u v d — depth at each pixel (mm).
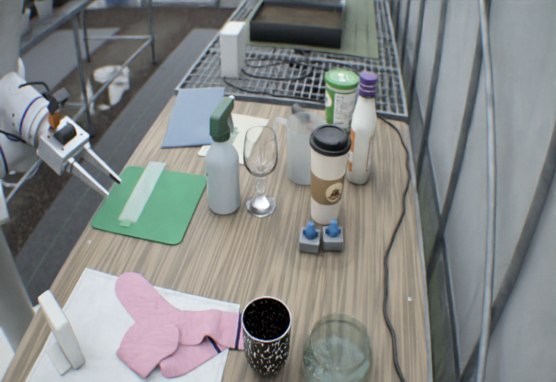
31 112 873
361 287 785
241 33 1376
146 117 2796
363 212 938
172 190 976
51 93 867
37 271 1777
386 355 676
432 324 1639
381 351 682
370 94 918
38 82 863
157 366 650
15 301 1191
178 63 3442
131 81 3215
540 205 537
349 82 1099
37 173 2334
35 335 667
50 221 2030
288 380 644
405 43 2219
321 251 852
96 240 855
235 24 1397
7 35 827
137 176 1012
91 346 665
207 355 669
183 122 1196
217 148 1105
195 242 863
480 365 629
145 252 837
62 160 872
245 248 855
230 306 748
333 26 1647
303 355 679
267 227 900
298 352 683
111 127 2706
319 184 856
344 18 1901
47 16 2065
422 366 656
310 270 815
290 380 644
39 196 2177
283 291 777
